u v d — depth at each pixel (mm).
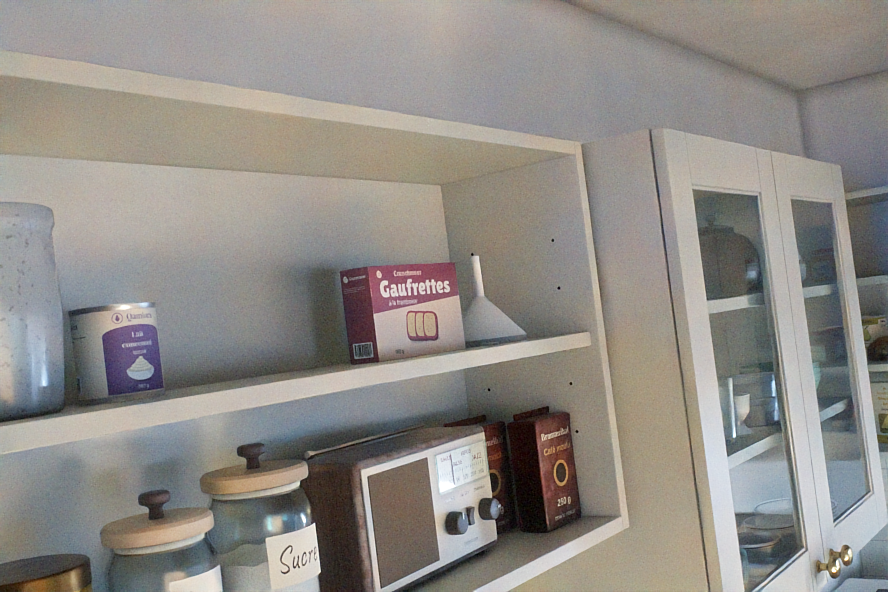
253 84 1193
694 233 1317
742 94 2602
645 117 2094
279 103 879
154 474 994
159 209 1036
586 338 1302
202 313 1066
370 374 953
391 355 1101
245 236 1128
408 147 1115
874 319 2803
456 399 1413
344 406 1227
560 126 1792
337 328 1233
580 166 1317
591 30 1936
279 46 1236
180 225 1056
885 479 2915
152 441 997
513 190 1370
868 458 1881
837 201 1901
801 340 1628
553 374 1348
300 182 1209
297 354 1172
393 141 1069
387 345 1098
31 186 923
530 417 1299
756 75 2704
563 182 1323
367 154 1127
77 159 964
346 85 1330
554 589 1403
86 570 721
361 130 992
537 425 1253
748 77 2656
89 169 974
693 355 1269
